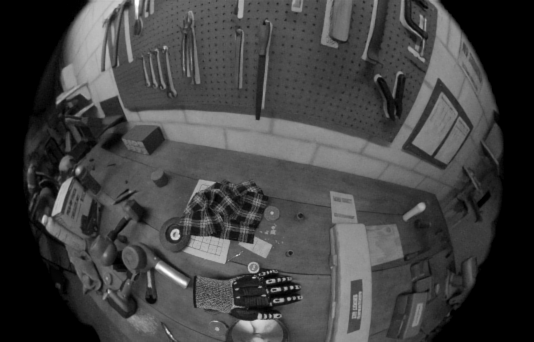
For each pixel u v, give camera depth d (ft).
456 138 0.717
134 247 0.697
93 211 0.849
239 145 2.018
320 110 1.316
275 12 0.690
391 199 1.587
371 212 1.451
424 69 0.527
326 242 1.209
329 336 0.486
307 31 0.777
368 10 0.424
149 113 1.820
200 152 2.000
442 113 0.701
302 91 1.216
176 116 1.804
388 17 0.375
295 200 1.550
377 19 0.433
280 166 1.910
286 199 1.553
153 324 0.423
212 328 0.563
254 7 0.668
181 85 1.341
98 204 0.994
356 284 0.750
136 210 1.034
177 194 1.465
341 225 1.165
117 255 0.715
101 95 1.512
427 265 0.716
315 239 1.234
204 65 1.147
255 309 0.626
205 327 0.571
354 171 1.911
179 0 0.529
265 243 1.193
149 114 1.837
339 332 0.457
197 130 1.947
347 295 0.696
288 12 0.673
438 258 0.690
